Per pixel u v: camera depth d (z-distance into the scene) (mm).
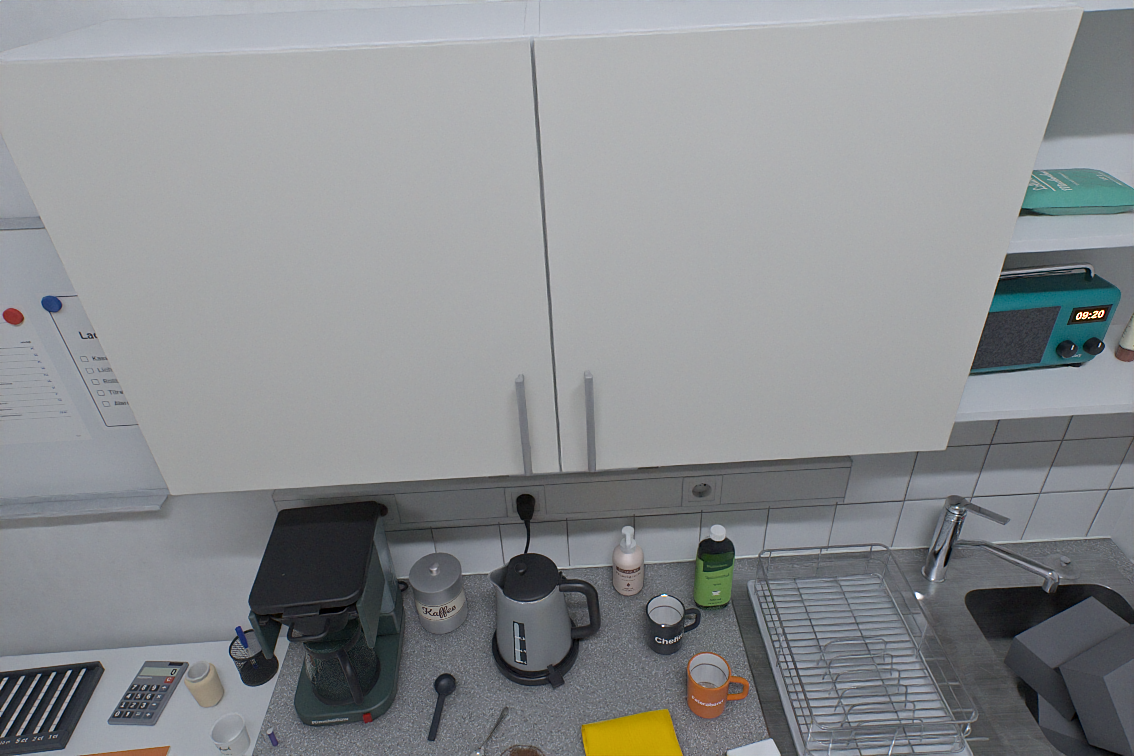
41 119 817
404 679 1476
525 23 876
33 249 1222
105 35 921
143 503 1500
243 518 1586
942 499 1628
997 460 1571
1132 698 1307
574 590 1398
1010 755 1304
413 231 905
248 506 1568
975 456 1562
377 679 1431
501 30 839
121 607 1723
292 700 1449
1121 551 1676
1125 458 1582
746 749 1288
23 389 1371
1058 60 827
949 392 1076
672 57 807
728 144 862
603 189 886
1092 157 1212
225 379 1013
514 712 1406
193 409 1038
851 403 1080
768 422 1093
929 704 1380
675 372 1037
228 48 807
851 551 1702
